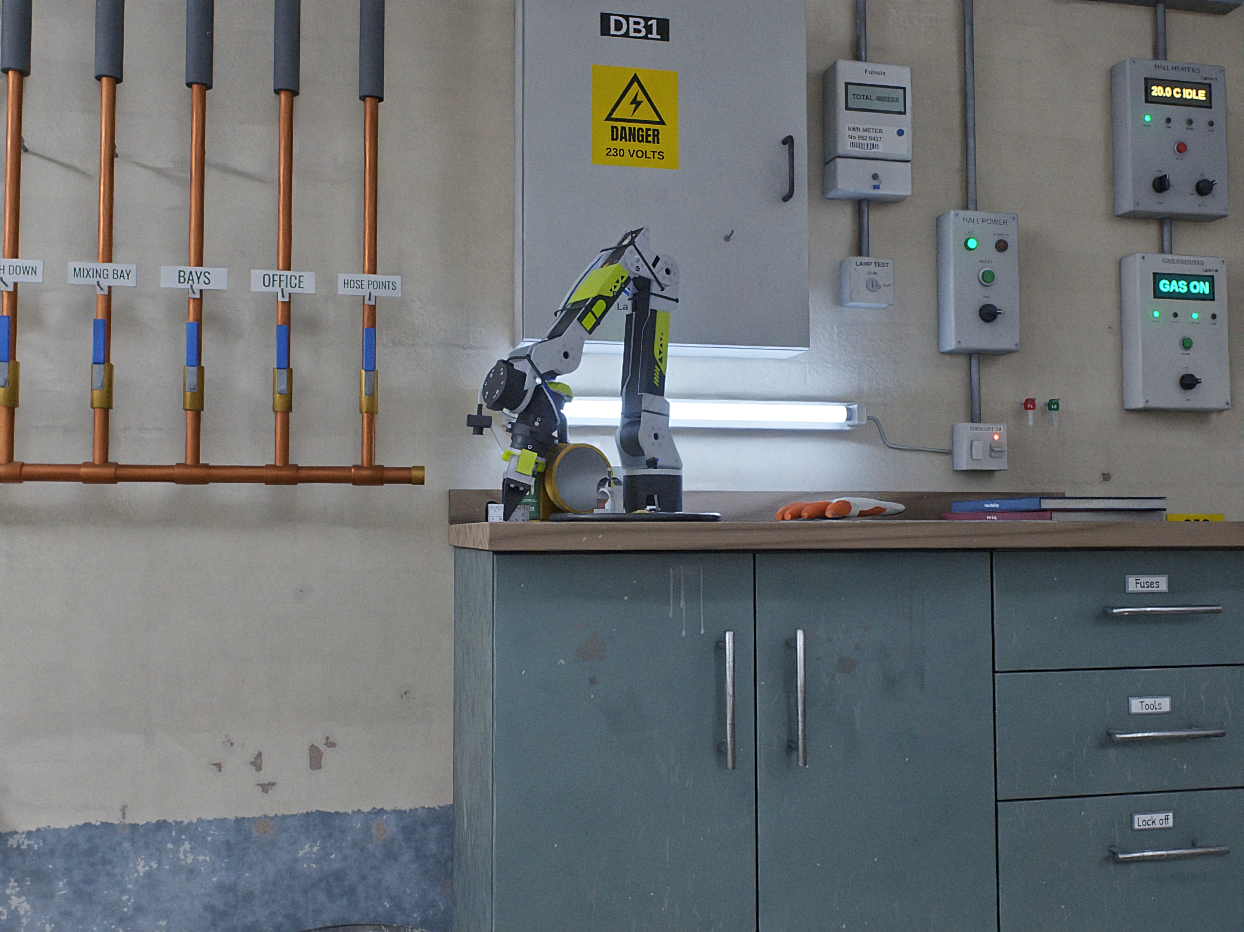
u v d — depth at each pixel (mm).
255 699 1930
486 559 1525
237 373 1951
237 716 1922
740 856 1494
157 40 1952
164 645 1904
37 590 1868
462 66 2060
